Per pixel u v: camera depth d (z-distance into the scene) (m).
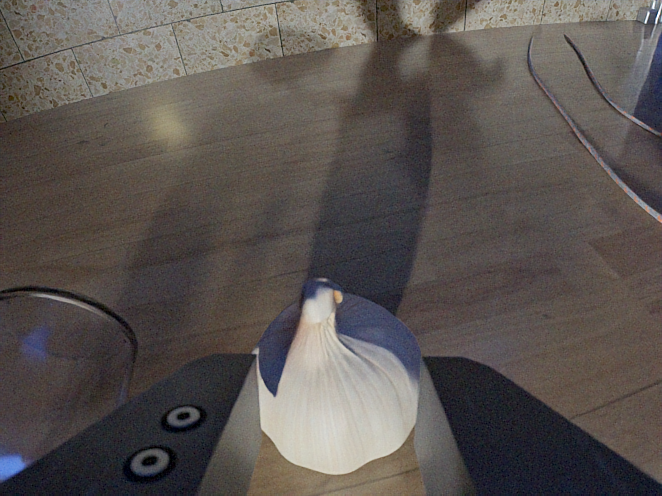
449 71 0.348
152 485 0.052
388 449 0.109
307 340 0.103
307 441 0.103
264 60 0.417
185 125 0.320
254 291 0.184
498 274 0.176
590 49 0.374
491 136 0.261
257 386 0.093
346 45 0.425
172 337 0.169
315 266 0.191
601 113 0.274
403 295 0.173
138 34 0.373
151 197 0.249
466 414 0.068
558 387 0.135
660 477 0.107
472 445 0.060
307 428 0.102
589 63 0.346
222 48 0.401
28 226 0.242
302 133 0.287
